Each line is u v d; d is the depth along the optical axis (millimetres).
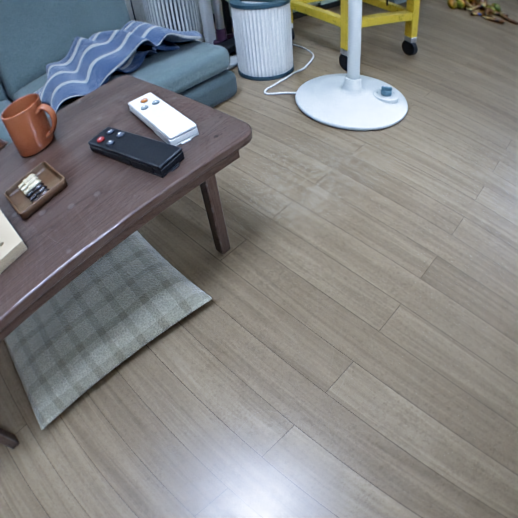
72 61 1038
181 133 567
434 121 1092
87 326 660
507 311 676
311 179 949
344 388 624
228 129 590
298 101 1156
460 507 459
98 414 614
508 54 1506
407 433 560
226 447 574
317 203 897
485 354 628
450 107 1147
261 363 666
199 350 690
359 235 829
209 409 618
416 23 1295
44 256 457
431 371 624
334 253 804
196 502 514
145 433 592
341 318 709
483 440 527
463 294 714
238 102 1211
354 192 912
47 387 593
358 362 652
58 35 1166
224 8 1396
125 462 558
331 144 1034
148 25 1043
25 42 1083
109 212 496
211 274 794
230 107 1194
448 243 797
